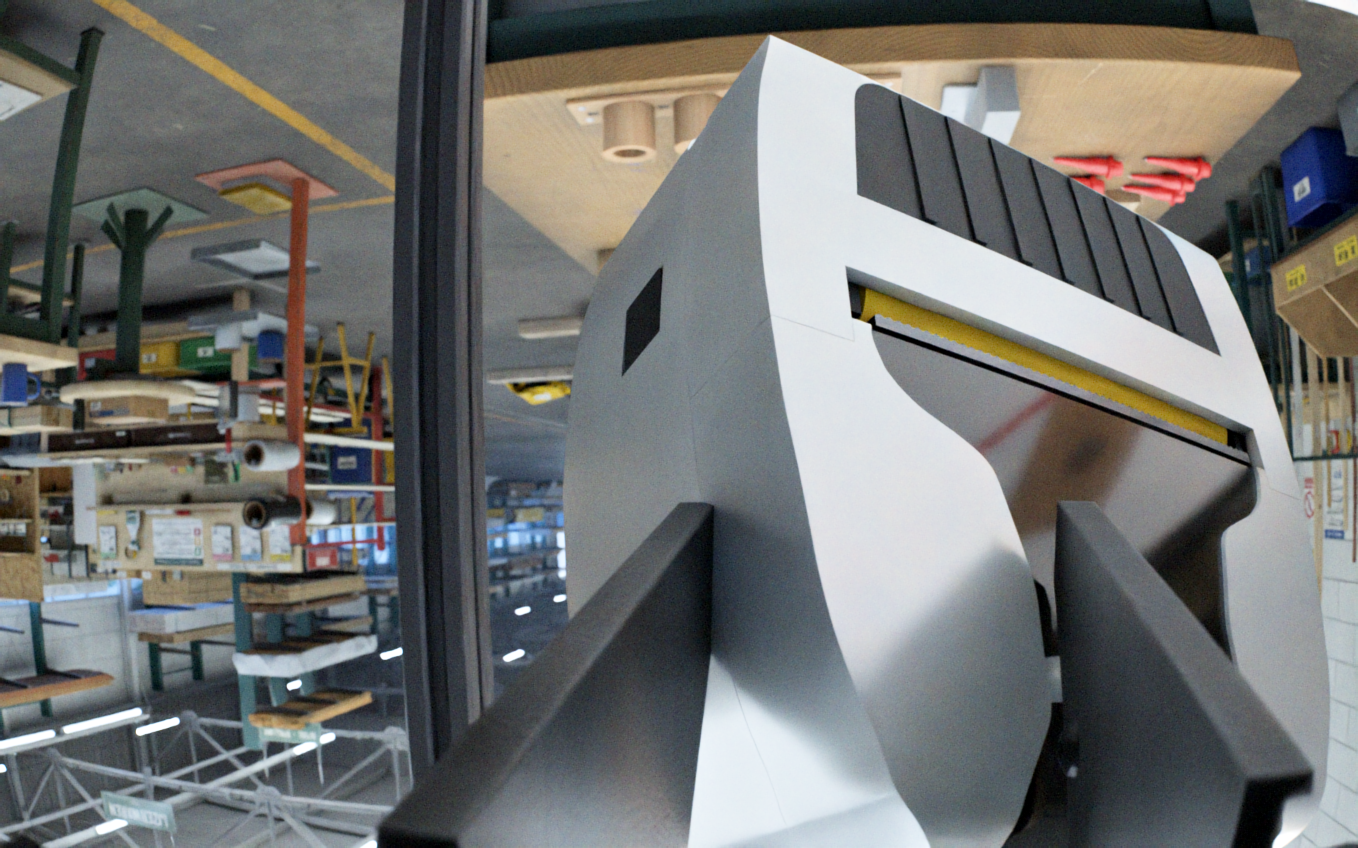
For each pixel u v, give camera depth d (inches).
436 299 10.80
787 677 4.26
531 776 2.33
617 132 35.62
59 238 84.69
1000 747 4.11
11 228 142.38
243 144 128.69
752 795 4.57
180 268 192.27
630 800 3.24
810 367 4.60
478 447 11.21
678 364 5.43
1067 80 34.30
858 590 4.14
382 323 269.89
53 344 83.01
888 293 5.26
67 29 83.85
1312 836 169.85
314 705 635.16
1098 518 4.30
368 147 135.71
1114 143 40.93
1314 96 114.46
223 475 221.61
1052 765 4.25
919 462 4.66
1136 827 2.83
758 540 4.51
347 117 123.80
